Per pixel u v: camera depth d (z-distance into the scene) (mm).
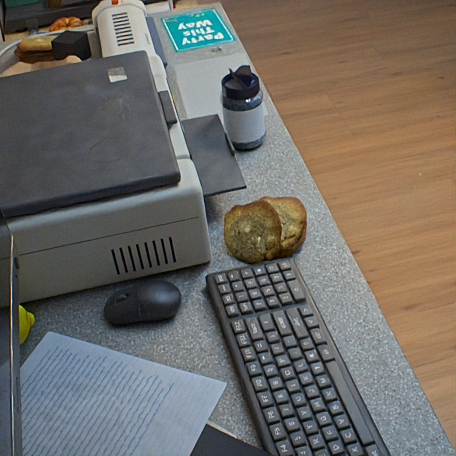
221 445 872
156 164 1044
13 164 1060
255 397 906
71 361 982
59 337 1018
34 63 1588
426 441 867
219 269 1119
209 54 1672
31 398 934
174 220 1053
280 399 897
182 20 1822
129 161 1053
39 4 2310
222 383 948
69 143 1097
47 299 1079
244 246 1122
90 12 2297
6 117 1166
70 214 1002
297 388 911
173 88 1557
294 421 871
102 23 1672
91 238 1029
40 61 1677
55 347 1003
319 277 1097
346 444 850
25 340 1015
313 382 921
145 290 1035
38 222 992
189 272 1116
